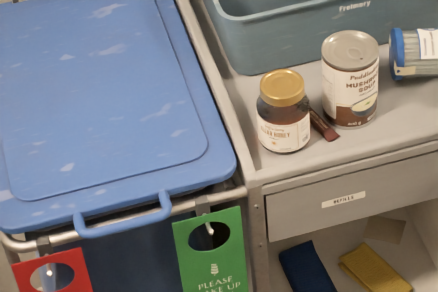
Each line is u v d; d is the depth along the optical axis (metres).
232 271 1.430
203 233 1.540
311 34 1.473
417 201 1.468
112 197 1.315
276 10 1.419
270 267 1.758
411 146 1.387
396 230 1.783
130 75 1.466
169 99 1.425
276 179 1.356
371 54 1.359
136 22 1.548
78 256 1.327
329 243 1.783
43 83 1.470
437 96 1.448
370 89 1.377
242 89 1.490
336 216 1.442
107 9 1.576
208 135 1.378
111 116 1.411
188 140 1.368
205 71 1.469
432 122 1.414
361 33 1.386
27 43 1.535
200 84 1.449
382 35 1.515
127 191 1.320
